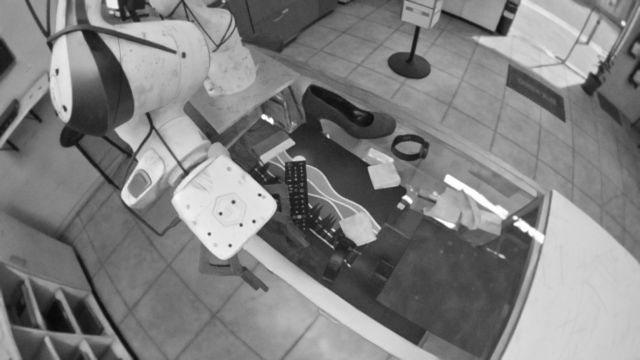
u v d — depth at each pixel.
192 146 0.272
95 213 1.623
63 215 1.508
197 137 0.284
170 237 1.498
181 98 0.263
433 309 0.400
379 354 1.077
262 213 0.301
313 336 1.160
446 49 2.334
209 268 0.282
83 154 1.412
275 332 1.181
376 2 2.982
